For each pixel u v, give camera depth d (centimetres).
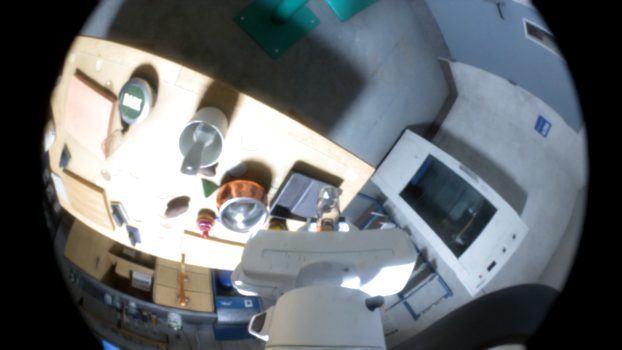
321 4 83.9
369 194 233.6
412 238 185.3
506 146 110.2
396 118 173.5
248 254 16.2
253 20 76.8
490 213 113.5
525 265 53.5
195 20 60.1
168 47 61.7
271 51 94.7
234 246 56.5
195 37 67.8
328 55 111.1
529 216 69.2
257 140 40.6
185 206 38.1
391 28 109.5
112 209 26.2
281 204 55.7
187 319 97.1
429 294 137.9
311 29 93.8
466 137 159.3
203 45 74.0
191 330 101.0
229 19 70.6
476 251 85.7
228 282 166.0
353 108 146.6
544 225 45.5
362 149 179.4
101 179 21.7
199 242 48.8
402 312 151.1
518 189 89.8
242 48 86.9
